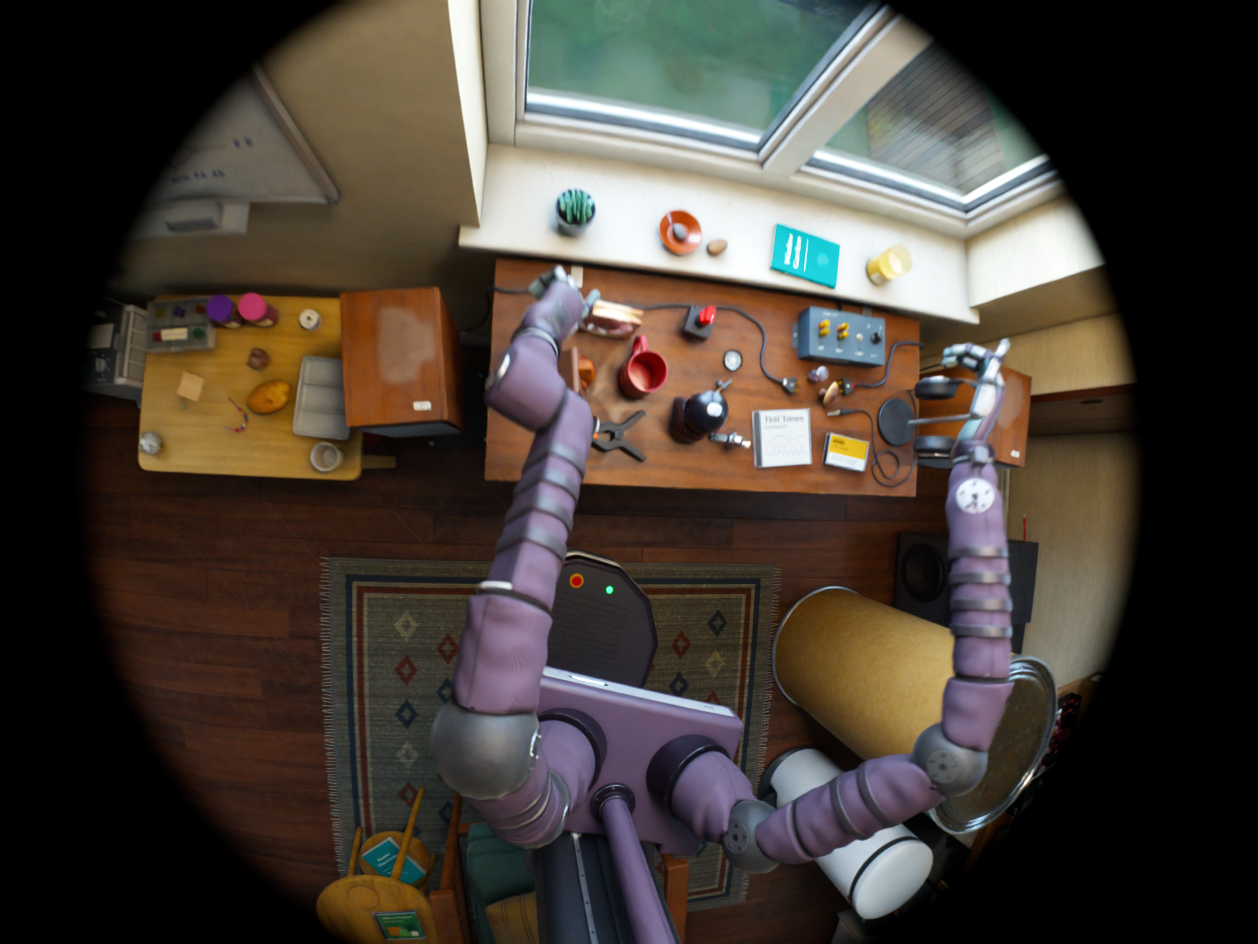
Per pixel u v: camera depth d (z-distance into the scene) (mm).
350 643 1695
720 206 970
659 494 1909
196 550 1589
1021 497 2034
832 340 1037
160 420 1133
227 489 1611
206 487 1595
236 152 586
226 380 1167
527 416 529
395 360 868
